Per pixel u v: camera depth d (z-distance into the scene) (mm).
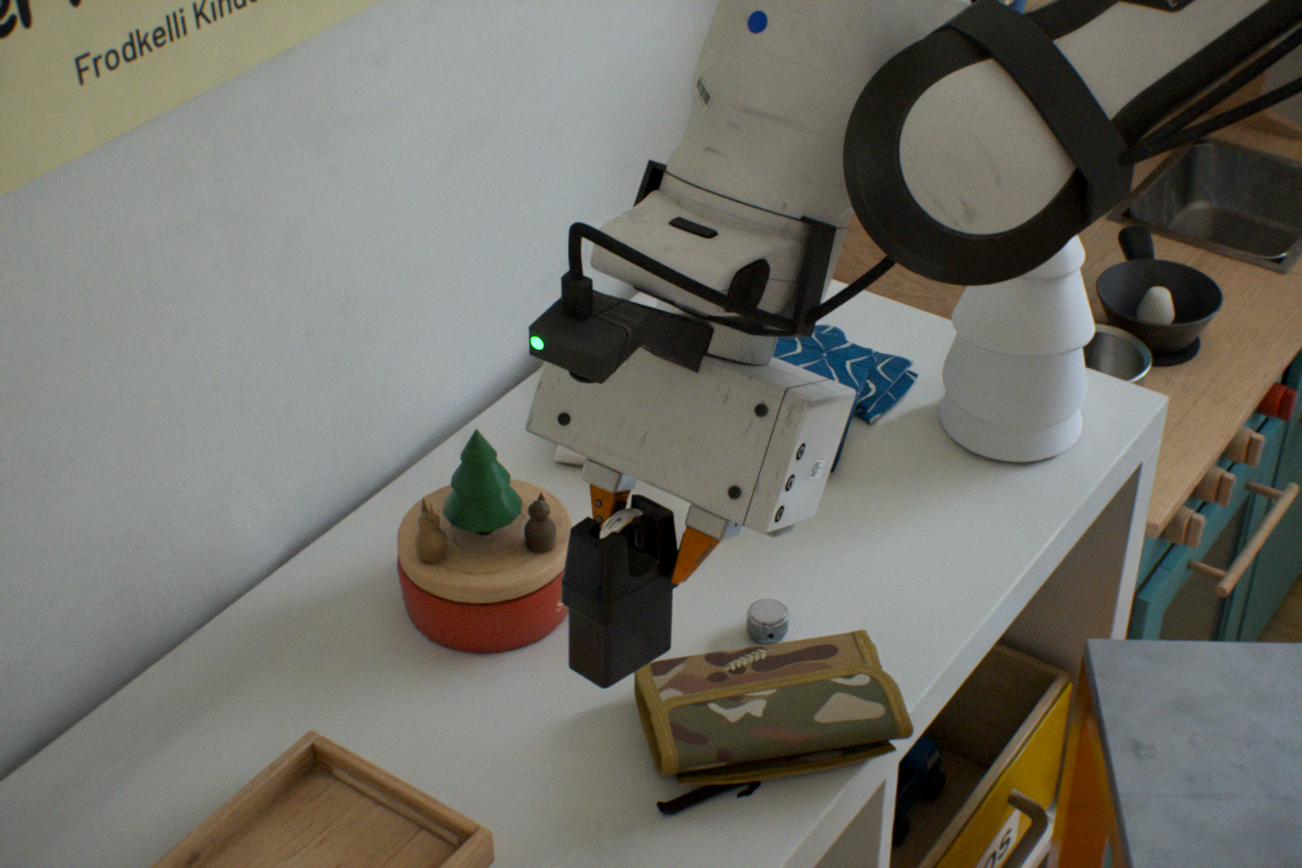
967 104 718
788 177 823
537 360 1391
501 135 1260
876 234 755
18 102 919
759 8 813
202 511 1138
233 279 1091
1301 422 1922
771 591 1166
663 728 1029
